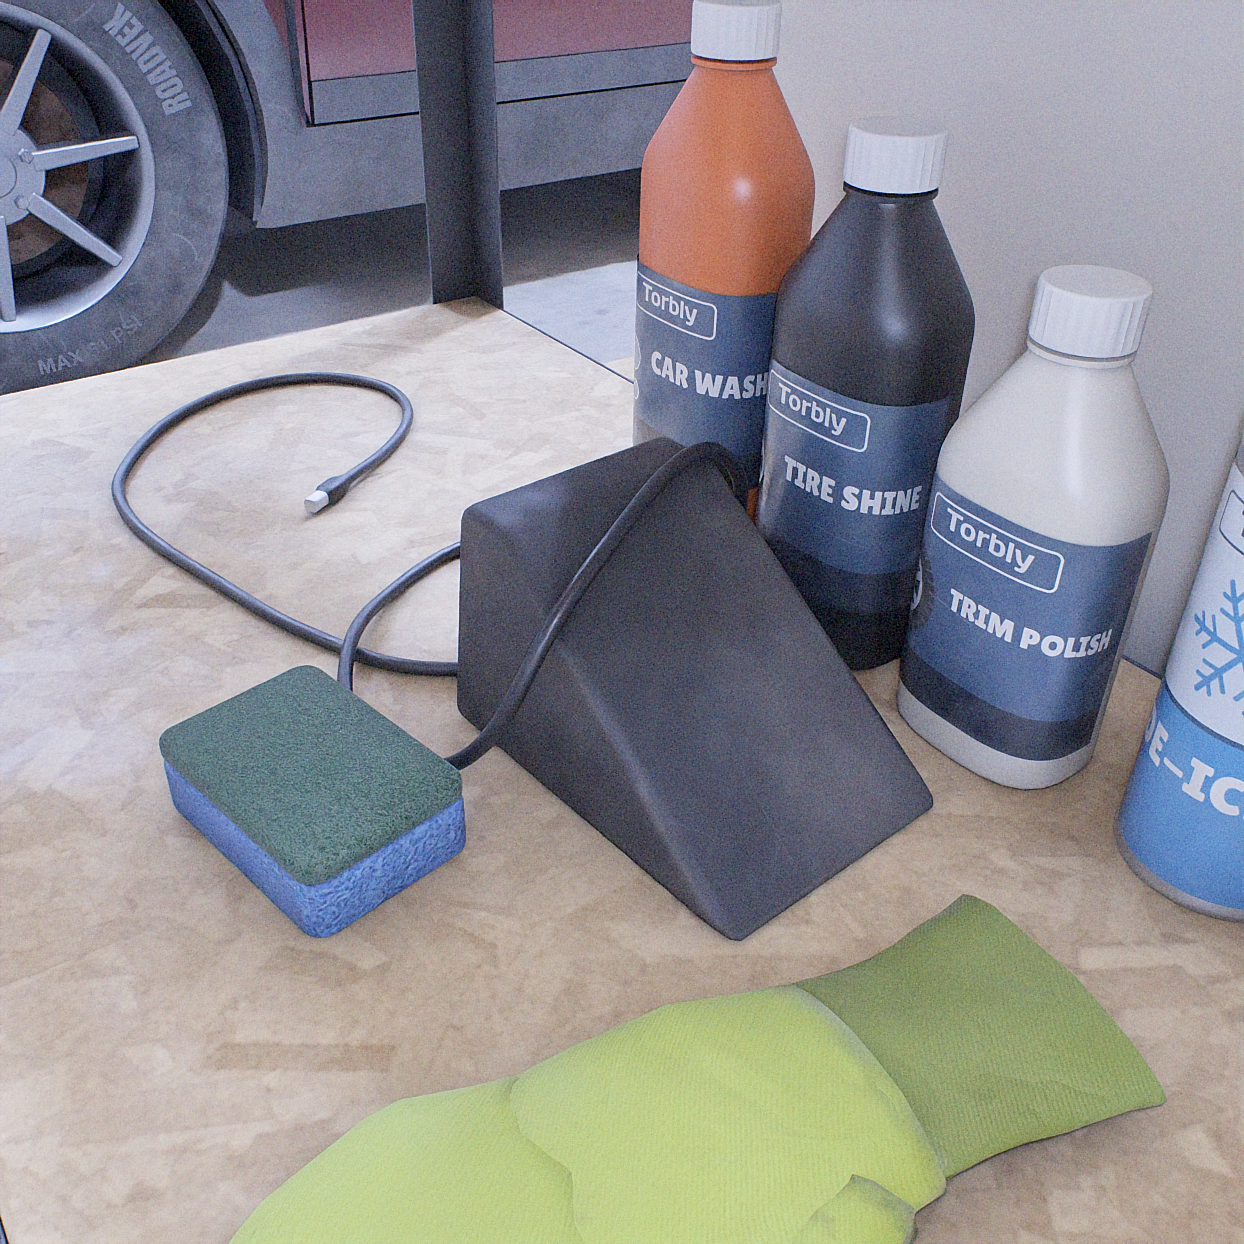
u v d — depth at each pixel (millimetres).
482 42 786
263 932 390
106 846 420
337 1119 335
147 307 1940
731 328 503
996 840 430
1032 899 407
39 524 604
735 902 392
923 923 382
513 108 2153
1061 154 502
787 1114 306
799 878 405
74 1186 318
